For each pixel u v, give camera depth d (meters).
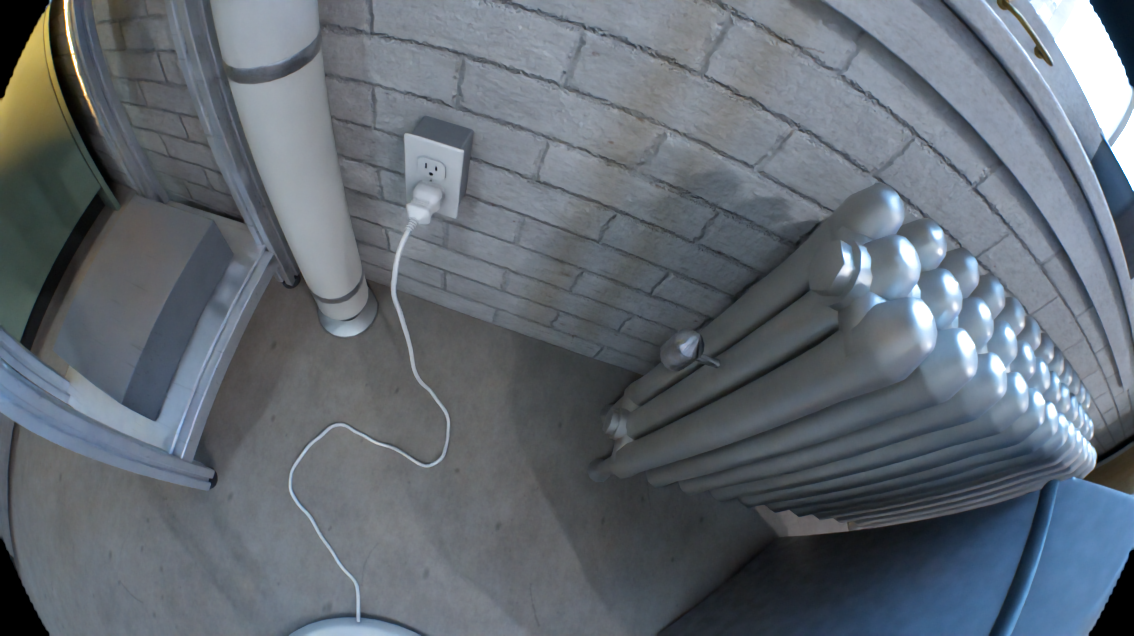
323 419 0.687
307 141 0.380
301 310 0.755
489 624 0.615
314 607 0.544
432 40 0.361
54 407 0.204
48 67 0.249
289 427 0.662
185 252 0.490
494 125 0.444
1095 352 0.394
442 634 0.587
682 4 0.288
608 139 0.429
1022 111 0.214
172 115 0.488
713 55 0.320
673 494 0.800
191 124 0.505
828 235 0.318
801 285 0.357
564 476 0.764
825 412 0.343
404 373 0.765
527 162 0.481
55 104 0.335
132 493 0.495
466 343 0.823
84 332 0.381
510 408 0.793
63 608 0.258
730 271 0.557
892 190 0.270
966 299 0.279
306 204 0.449
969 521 0.382
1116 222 0.206
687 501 0.801
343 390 0.719
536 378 0.831
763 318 0.412
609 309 0.710
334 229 0.521
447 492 0.697
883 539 0.515
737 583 0.696
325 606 0.551
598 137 0.429
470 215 0.586
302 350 0.725
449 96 0.419
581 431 0.809
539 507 0.728
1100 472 0.622
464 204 0.568
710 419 0.424
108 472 0.485
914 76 0.263
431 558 0.641
